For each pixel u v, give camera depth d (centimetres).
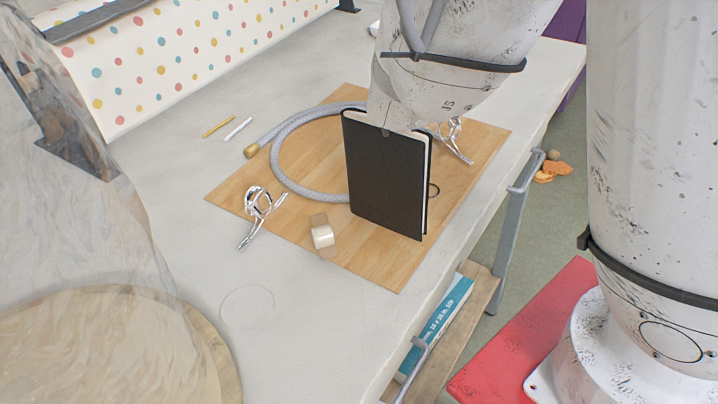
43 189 71.5
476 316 132.0
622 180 16.4
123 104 71.9
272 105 84.6
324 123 79.3
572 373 37.5
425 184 54.5
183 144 77.7
